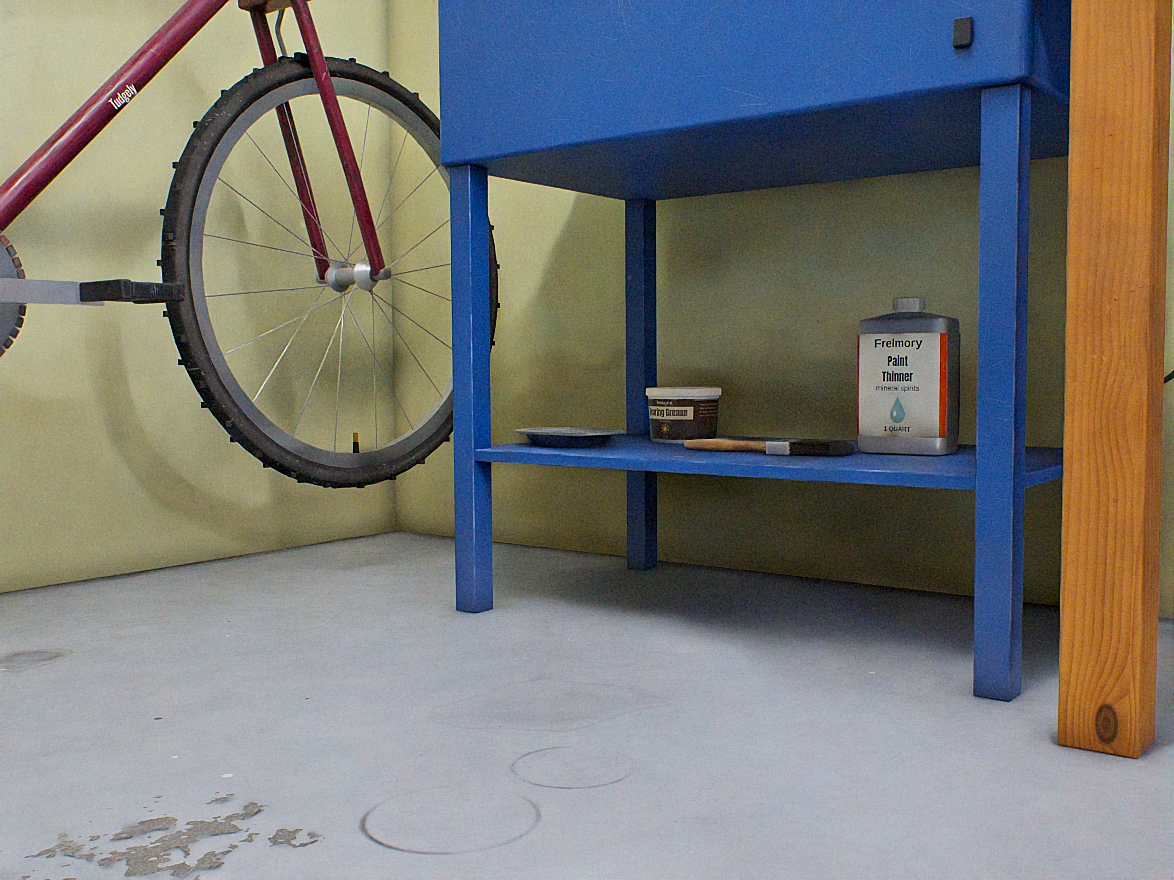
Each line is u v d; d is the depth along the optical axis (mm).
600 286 1977
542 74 1400
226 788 903
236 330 2001
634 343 1830
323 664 1277
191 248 1538
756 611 1535
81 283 1327
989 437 1113
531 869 754
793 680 1199
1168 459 1460
